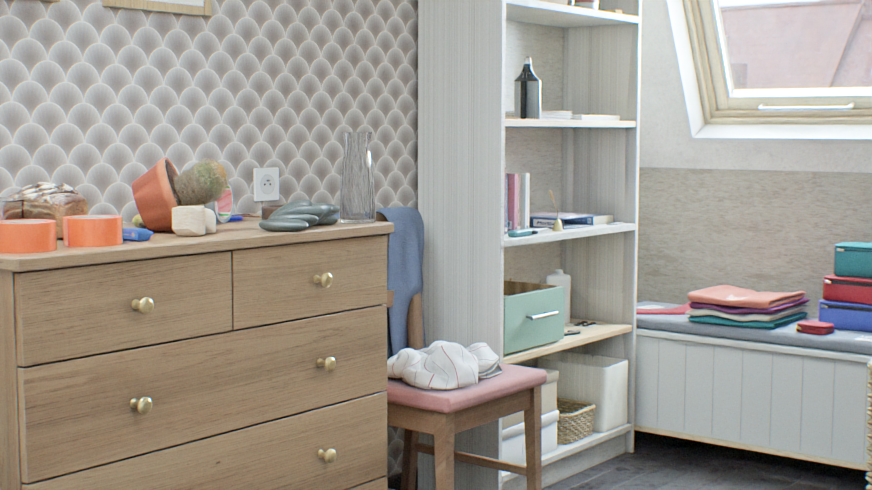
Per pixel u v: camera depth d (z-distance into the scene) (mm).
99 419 2069
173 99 2749
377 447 2673
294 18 3043
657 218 4427
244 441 2347
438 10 3364
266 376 2385
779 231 4132
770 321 3726
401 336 3270
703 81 4250
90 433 2055
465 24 3308
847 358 3530
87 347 2041
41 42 2465
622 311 3949
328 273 2461
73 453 2030
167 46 2726
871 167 3908
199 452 2256
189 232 2285
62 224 2205
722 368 3820
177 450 2213
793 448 3687
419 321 3312
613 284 3963
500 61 3242
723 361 3816
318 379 2506
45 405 1980
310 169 3122
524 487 3494
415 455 3365
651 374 3984
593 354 4031
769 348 3683
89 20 2555
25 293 1938
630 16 3789
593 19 3716
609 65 3914
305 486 2493
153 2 2661
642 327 3977
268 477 2406
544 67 3933
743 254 4222
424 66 3410
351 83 3229
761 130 4145
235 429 2340
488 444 3362
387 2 3326
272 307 2387
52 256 1962
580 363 4062
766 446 3743
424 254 3459
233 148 2905
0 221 2028
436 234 3426
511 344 3390
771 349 3679
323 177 3163
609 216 3907
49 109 2490
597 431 3846
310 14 3088
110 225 2106
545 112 3556
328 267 2510
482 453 3377
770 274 4163
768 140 4078
